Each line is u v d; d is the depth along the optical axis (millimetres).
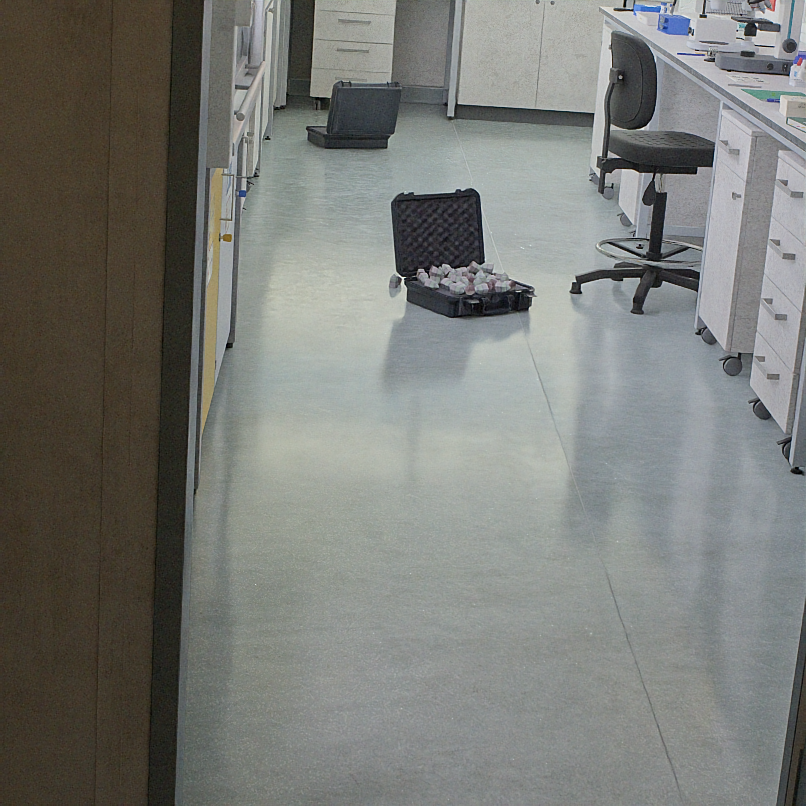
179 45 2399
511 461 5118
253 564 4262
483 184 9416
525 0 11430
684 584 4323
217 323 5331
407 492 4812
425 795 3272
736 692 3771
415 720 3552
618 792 3330
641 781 3376
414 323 6543
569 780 3361
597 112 9508
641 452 5277
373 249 7705
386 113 10162
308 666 3753
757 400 5673
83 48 2410
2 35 2403
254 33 5712
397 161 9931
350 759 3382
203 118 2492
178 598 2623
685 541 4601
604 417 5587
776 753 3521
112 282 2497
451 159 10119
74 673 2667
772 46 7904
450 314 6653
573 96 11607
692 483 5041
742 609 4200
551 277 7418
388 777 3326
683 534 4648
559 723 3581
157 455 2573
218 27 4330
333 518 4589
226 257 5581
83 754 2704
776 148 5908
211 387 5228
